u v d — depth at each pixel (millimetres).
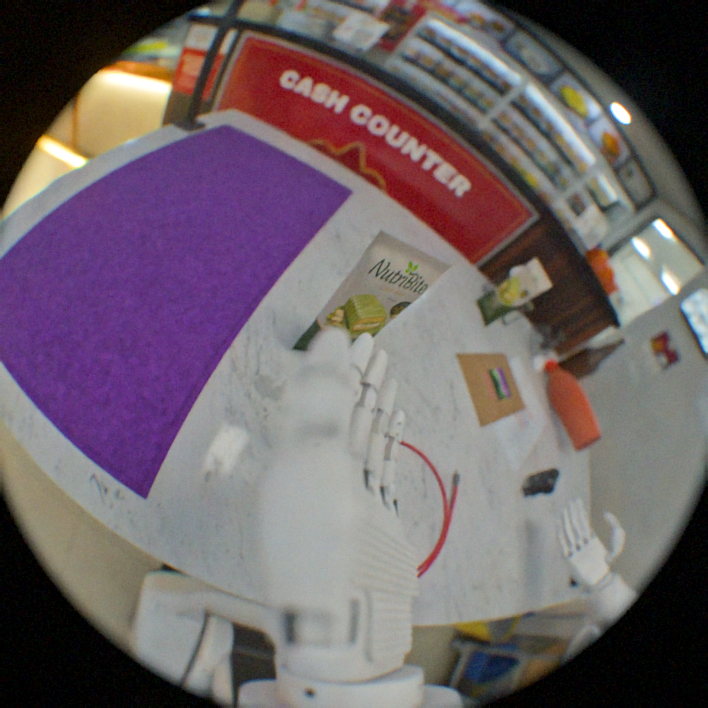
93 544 502
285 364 320
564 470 569
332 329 91
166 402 230
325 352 74
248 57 482
